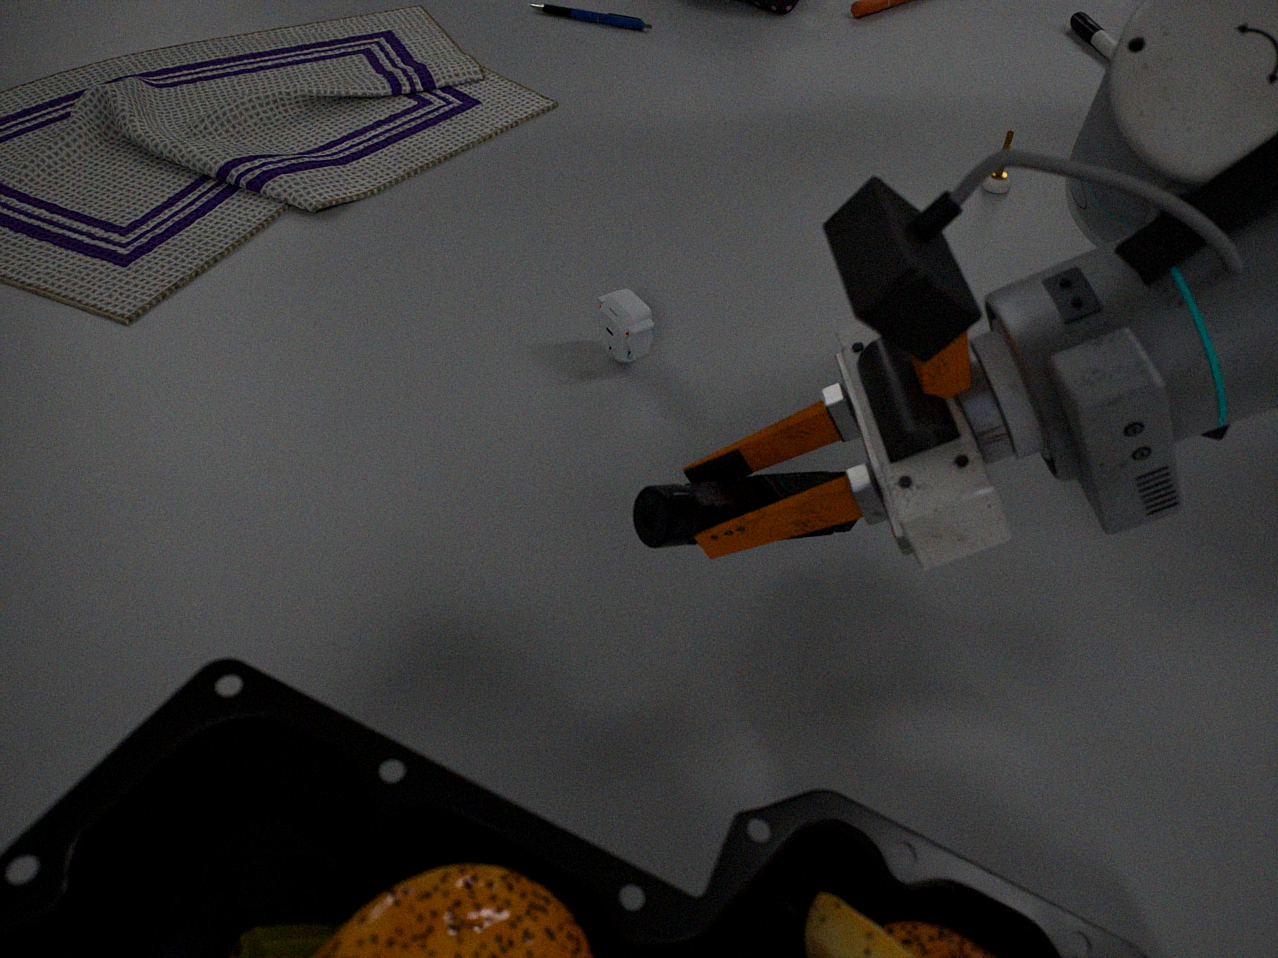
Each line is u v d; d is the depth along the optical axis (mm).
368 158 934
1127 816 517
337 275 817
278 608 595
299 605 597
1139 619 600
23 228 848
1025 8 1190
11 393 716
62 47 1080
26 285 796
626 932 376
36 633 581
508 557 624
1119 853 504
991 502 471
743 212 889
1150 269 456
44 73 1039
